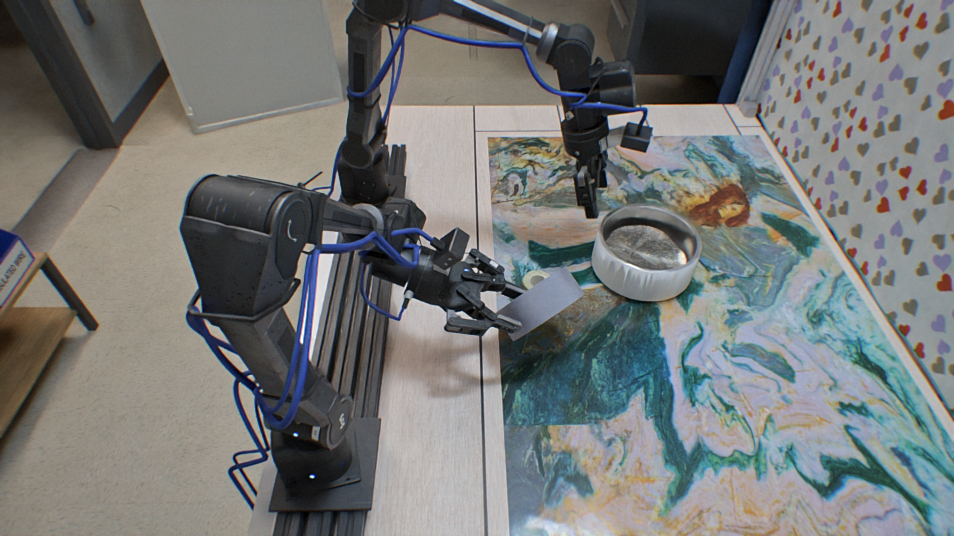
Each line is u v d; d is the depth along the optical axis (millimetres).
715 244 1115
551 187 1232
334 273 1014
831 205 1142
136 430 1796
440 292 805
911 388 897
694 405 873
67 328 1934
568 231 1138
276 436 702
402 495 777
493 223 1152
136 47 2991
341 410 666
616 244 1045
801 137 1245
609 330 970
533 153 1317
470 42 837
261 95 2938
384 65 867
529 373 910
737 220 1164
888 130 992
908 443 835
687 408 870
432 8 831
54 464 1721
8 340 1887
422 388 891
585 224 1152
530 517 757
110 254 2322
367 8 839
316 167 2729
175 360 1975
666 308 1004
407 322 979
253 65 2825
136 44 2991
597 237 1028
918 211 929
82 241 2372
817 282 1049
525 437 835
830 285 1044
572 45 820
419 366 918
